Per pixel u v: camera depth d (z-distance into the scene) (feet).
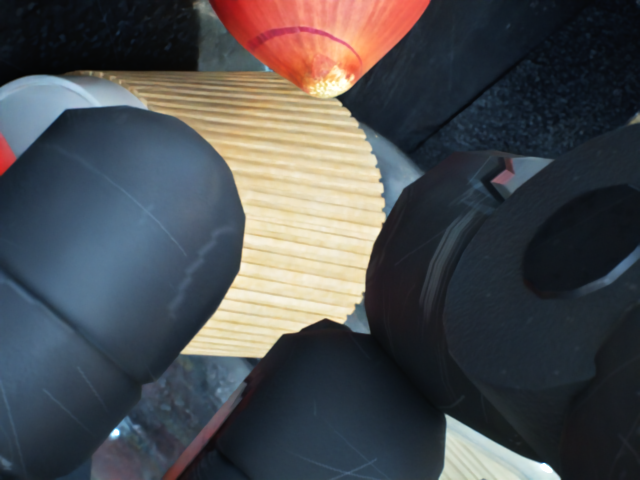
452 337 0.236
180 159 0.250
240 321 0.975
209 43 1.140
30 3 0.848
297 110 1.033
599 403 0.192
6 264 0.235
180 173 0.247
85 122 0.251
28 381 0.230
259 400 0.293
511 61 2.313
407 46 1.674
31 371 0.230
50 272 0.233
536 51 2.389
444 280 0.266
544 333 0.214
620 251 0.214
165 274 0.243
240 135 0.927
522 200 0.257
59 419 0.237
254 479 0.280
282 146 0.963
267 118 0.979
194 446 0.308
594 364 0.198
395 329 0.289
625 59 2.418
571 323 0.211
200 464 0.290
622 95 2.367
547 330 0.214
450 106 2.188
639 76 2.400
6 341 0.229
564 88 2.352
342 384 0.287
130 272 0.238
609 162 0.243
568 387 0.200
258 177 0.924
